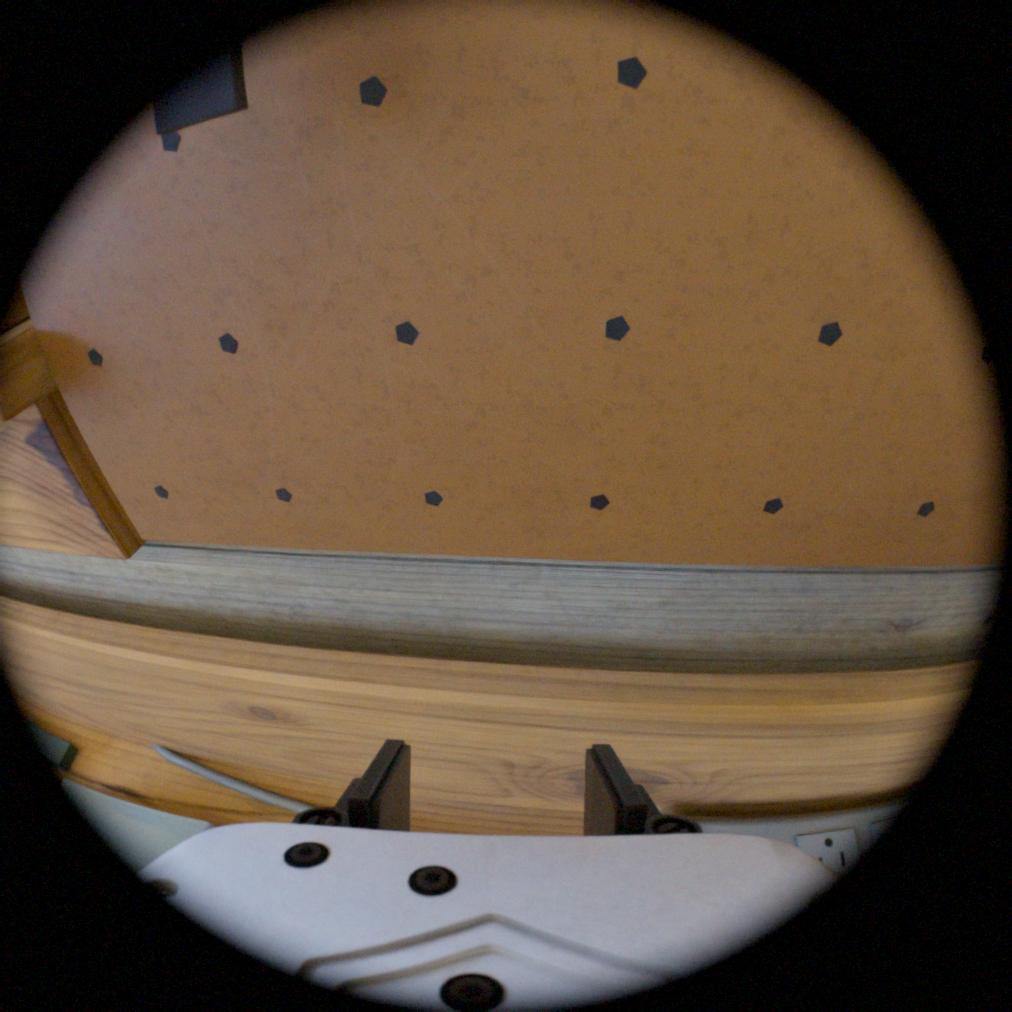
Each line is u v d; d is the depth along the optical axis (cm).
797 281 9.2
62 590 24.8
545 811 24.0
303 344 11.5
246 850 5.6
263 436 13.3
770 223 8.6
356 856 5.7
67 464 16.0
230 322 11.3
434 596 20.2
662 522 13.5
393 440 12.9
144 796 24.5
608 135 8.1
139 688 21.7
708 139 7.9
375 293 10.5
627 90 7.6
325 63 7.7
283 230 9.8
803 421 11.1
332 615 22.0
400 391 12.0
